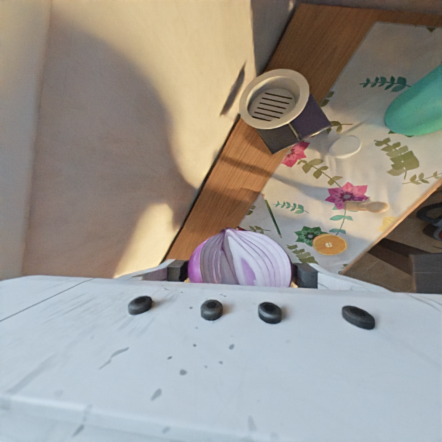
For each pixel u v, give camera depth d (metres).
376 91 0.304
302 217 0.389
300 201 0.382
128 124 0.174
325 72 0.320
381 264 1.124
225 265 0.093
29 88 0.091
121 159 0.192
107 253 0.275
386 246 0.680
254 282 0.088
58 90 0.116
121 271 0.354
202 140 0.322
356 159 0.334
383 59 0.292
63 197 0.162
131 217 0.273
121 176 0.206
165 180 0.294
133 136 0.188
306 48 0.321
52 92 0.114
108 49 0.126
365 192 0.341
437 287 0.405
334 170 0.350
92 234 0.222
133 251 0.347
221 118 0.335
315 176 0.363
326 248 0.359
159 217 0.357
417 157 0.306
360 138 0.325
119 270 0.344
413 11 0.278
